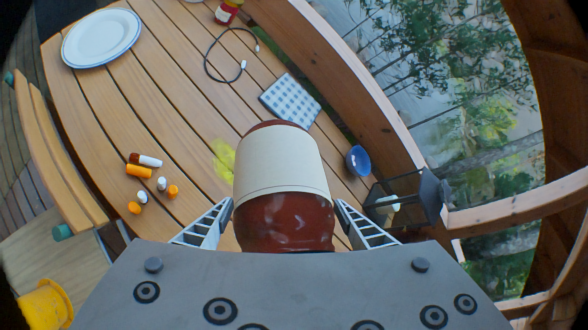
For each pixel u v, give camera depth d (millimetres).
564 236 701
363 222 116
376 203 658
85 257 243
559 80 474
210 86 475
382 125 683
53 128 211
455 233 809
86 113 261
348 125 755
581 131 378
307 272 53
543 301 600
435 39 2322
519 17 545
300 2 567
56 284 152
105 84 297
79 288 202
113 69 312
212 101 469
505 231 2388
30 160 378
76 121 242
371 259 58
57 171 167
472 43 1506
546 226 1194
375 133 719
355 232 104
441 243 901
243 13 622
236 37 571
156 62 390
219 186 428
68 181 193
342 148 726
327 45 585
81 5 422
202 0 511
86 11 504
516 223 561
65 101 221
